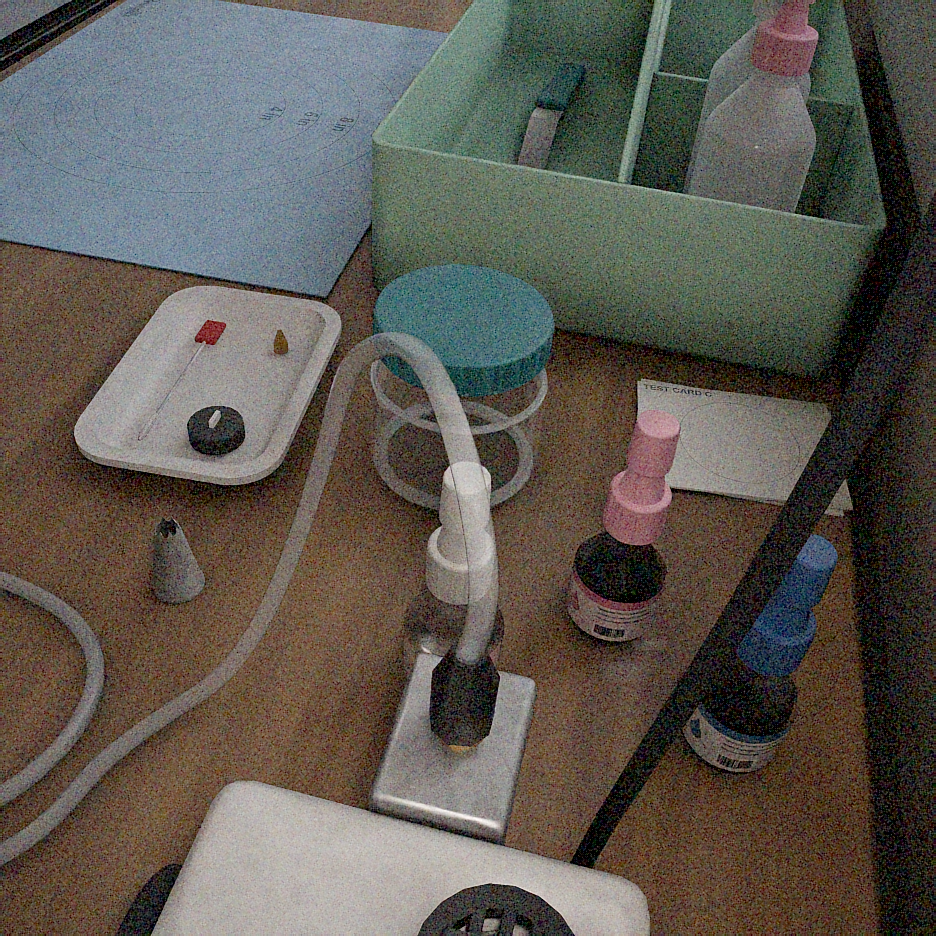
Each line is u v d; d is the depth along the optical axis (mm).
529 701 231
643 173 579
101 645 328
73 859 274
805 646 269
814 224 412
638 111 425
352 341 465
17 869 270
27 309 466
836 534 392
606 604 324
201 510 377
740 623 148
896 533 404
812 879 284
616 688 330
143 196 551
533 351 342
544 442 421
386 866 199
